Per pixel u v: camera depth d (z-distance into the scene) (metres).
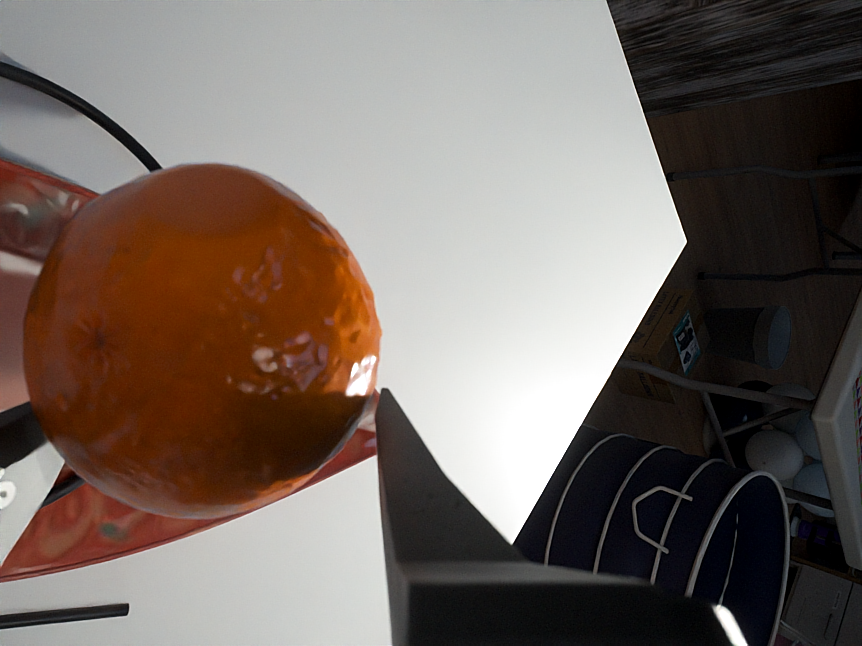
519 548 1.320
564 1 0.427
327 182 0.311
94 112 0.232
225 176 0.104
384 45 0.327
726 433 1.525
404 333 0.357
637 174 0.519
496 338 0.414
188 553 0.281
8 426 0.106
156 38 0.249
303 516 0.322
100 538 0.241
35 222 0.218
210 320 0.088
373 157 0.329
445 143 0.364
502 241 0.408
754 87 1.482
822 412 1.133
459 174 0.375
